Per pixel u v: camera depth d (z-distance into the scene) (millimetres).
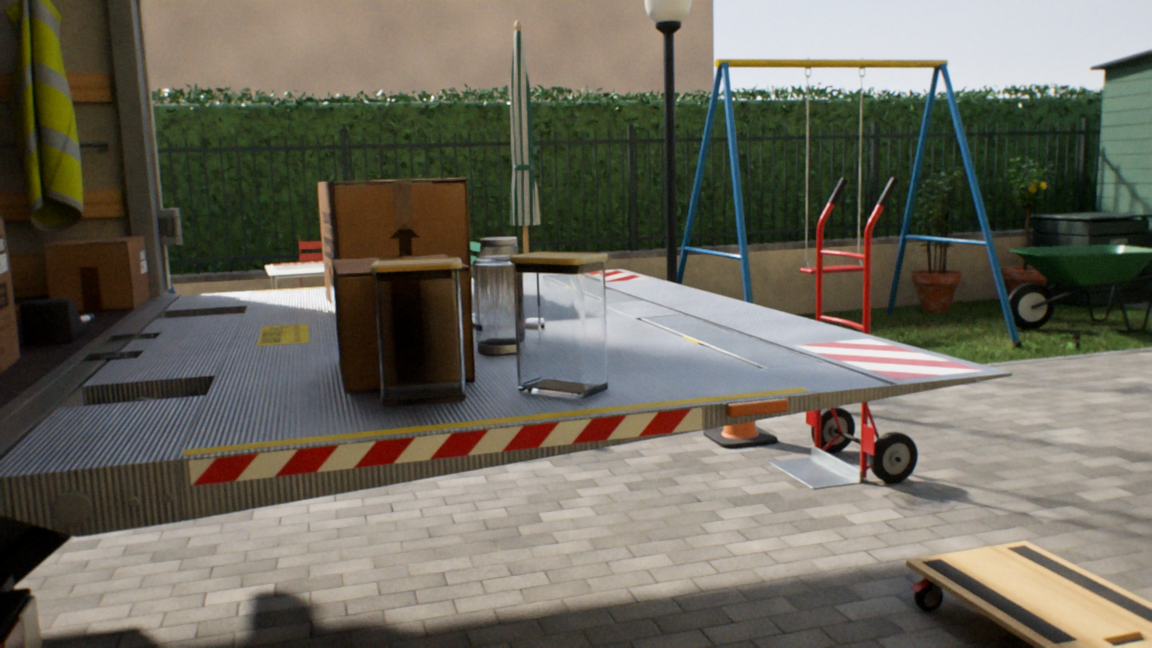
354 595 2759
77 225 2976
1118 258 6471
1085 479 3570
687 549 3022
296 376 1700
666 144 5103
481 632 2510
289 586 2834
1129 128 8044
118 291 2706
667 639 2442
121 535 3295
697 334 2019
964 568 2522
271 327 2293
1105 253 6435
